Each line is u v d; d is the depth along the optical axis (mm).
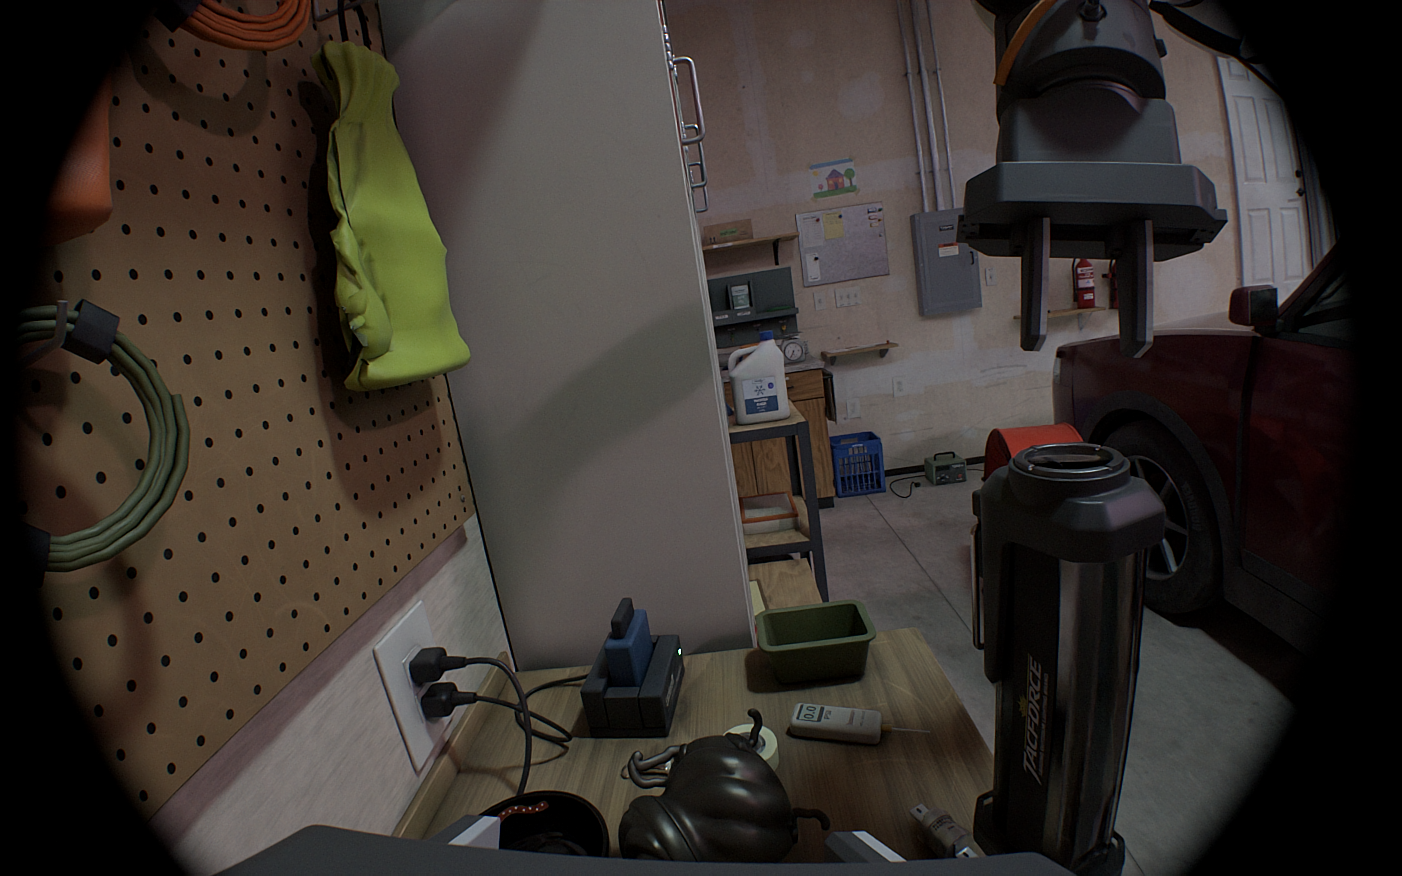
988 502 201
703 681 657
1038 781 201
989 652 214
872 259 3627
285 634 362
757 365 1897
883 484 3624
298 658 369
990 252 312
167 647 272
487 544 732
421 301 510
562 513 719
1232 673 1550
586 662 759
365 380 426
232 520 334
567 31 609
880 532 3072
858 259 3631
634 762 421
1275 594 1360
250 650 330
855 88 3440
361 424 485
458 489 644
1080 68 263
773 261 3669
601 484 709
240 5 366
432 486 589
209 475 322
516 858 61
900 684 596
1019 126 274
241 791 318
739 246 3521
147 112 288
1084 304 3482
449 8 607
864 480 3861
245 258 370
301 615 380
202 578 305
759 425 1912
